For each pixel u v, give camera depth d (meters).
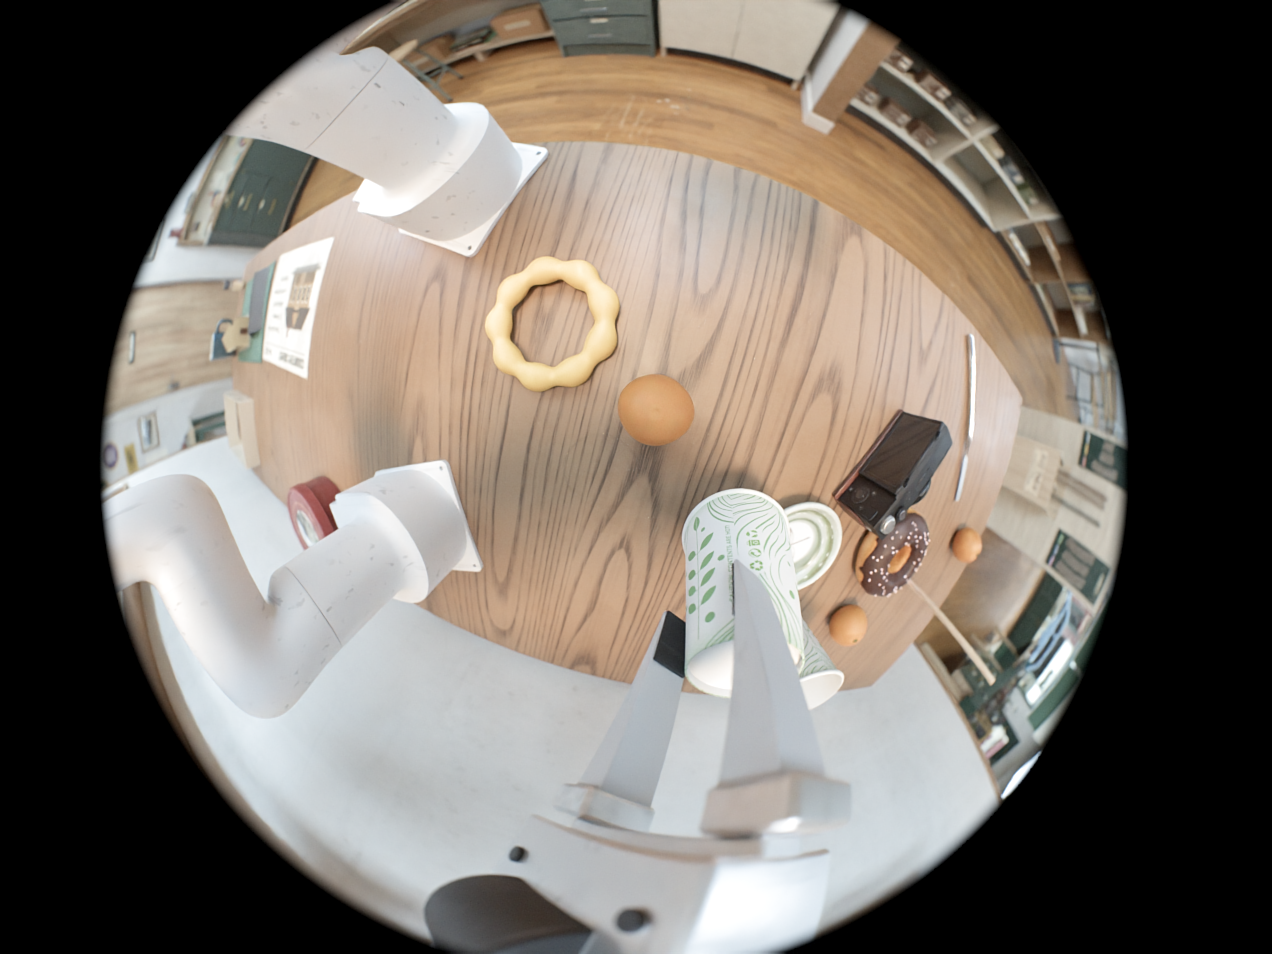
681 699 0.329
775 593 0.105
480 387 0.233
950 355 0.154
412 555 0.206
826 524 0.217
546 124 0.629
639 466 0.237
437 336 0.223
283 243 0.188
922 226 0.497
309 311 0.227
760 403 0.209
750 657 0.063
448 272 0.204
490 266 0.200
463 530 0.270
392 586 0.188
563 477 0.248
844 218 0.143
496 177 0.142
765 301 0.184
